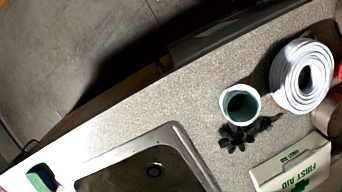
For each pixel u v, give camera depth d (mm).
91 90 1295
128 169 644
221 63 354
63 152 412
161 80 361
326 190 433
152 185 677
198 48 453
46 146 405
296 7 325
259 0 1122
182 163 643
